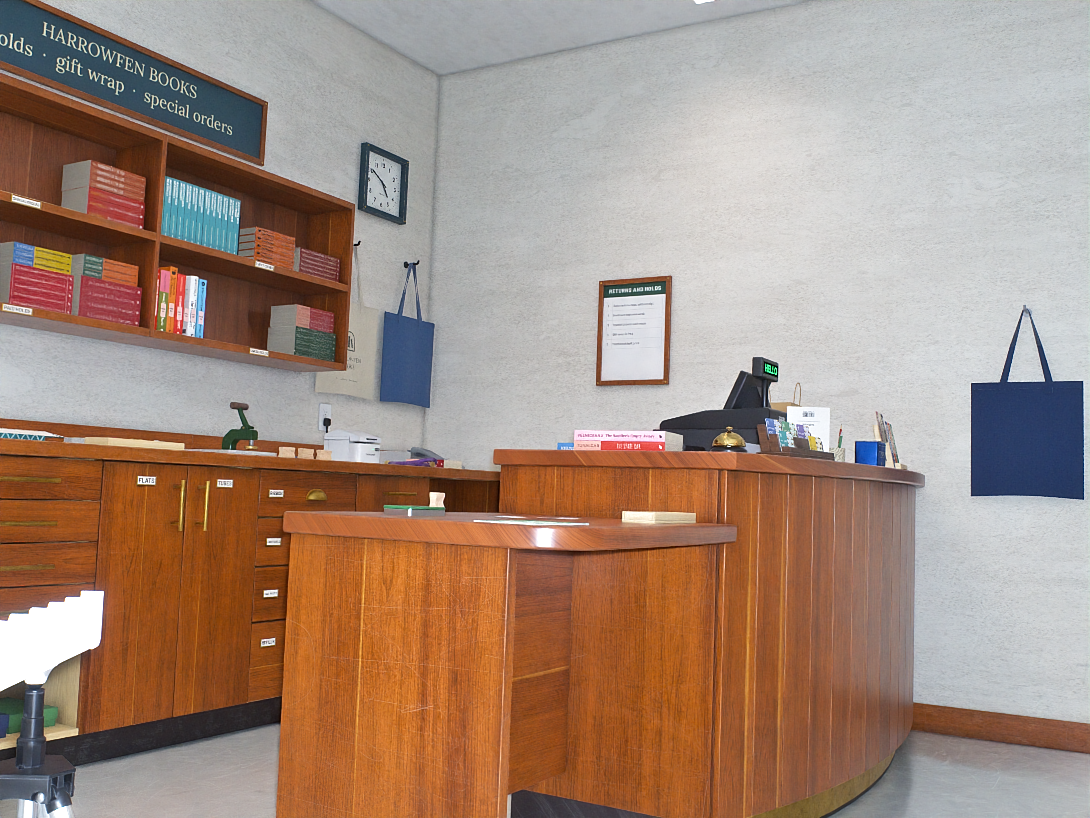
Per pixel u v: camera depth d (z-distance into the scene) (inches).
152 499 124.42
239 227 154.09
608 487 100.54
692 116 181.79
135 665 122.06
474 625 72.60
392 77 197.95
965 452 154.53
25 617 42.97
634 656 97.60
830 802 110.42
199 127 158.65
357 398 188.69
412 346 199.50
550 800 100.70
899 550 125.60
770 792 97.44
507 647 71.48
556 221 193.76
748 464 94.98
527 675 94.52
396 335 195.59
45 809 46.51
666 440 100.71
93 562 117.55
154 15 152.15
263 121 169.21
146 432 149.41
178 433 154.17
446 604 73.93
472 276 202.17
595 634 99.82
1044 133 152.93
